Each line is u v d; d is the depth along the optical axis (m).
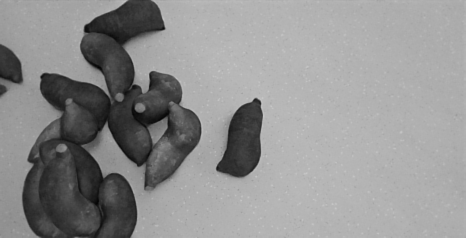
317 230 0.837
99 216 0.761
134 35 0.912
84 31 0.935
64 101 0.830
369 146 0.887
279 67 0.934
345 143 0.888
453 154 0.885
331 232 0.837
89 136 0.797
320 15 0.972
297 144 0.885
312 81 0.926
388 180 0.867
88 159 0.793
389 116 0.906
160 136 0.886
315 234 0.835
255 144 0.814
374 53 0.946
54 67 0.926
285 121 0.899
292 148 0.883
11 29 0.950
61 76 0.856
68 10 0.966
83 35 0.949
